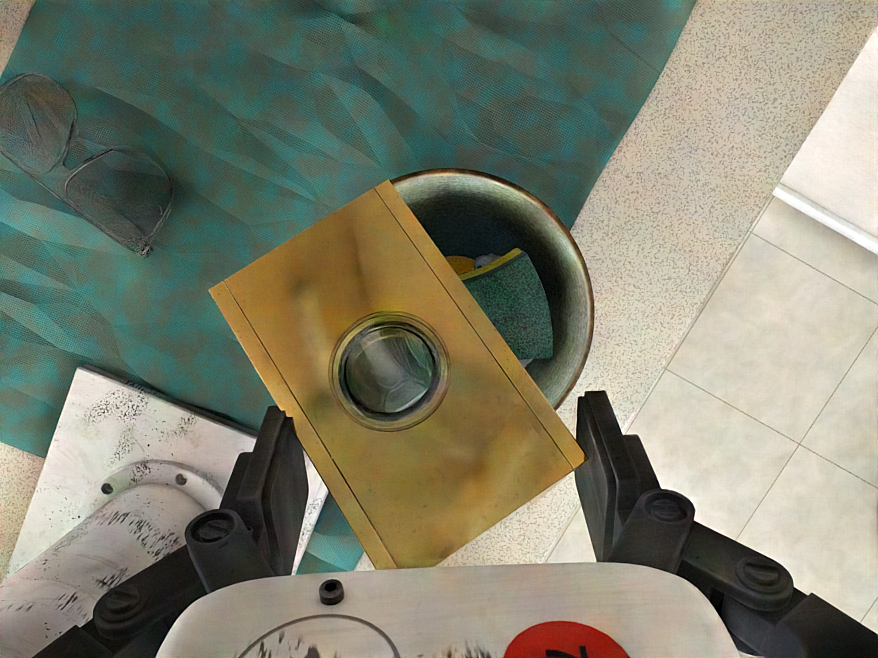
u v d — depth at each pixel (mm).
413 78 516
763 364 1447
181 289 542
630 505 167
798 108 511
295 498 194
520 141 519
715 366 1451
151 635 150
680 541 150
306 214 532
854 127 938
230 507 175
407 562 183
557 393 463
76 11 517
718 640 121
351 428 193
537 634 121
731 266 1424
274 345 201
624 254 529
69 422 544
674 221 525
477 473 188
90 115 528
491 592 131
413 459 190
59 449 547
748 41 507
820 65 507
